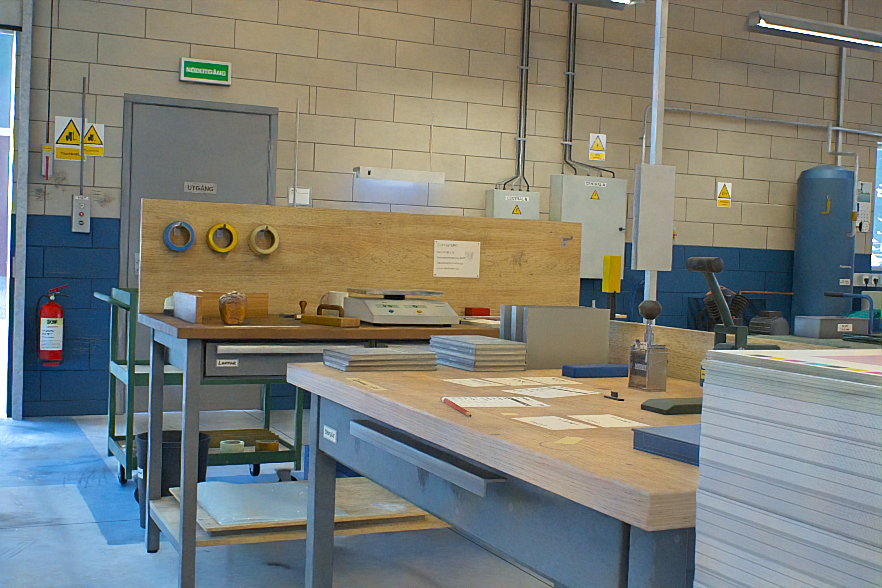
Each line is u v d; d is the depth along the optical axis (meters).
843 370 0.838
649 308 1.887
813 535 0.857
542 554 1.307
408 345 3.566
